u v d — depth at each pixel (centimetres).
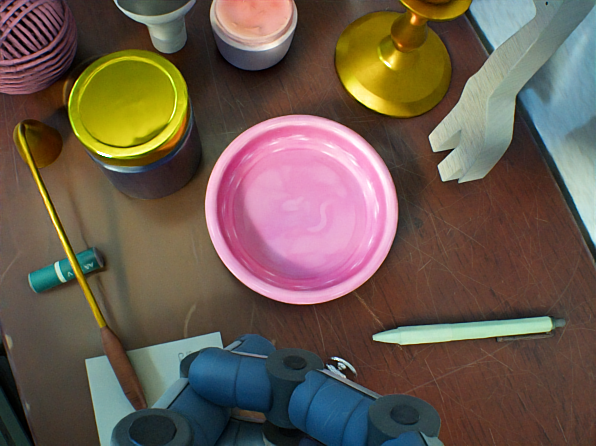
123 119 28.4
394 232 33.1
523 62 25.2
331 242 34.8
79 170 35.8
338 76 38.9
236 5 35.7
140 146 28.0
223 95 38.0
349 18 40.5
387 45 37.1
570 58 34.1
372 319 34.5
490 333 33.6
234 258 32.0
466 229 36.6
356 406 12.4
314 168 36.1
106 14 39.2
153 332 33.4
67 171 35.8
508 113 29.6
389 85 37.6
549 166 40.6
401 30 34.3
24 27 30.6
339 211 35.4
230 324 33.9
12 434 79.6
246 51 35.3
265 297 34.5
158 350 32.9
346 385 13.0
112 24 39.0
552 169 40.4
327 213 35.3
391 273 35.4
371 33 38.6
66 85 37.4
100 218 35.1
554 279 36.1
